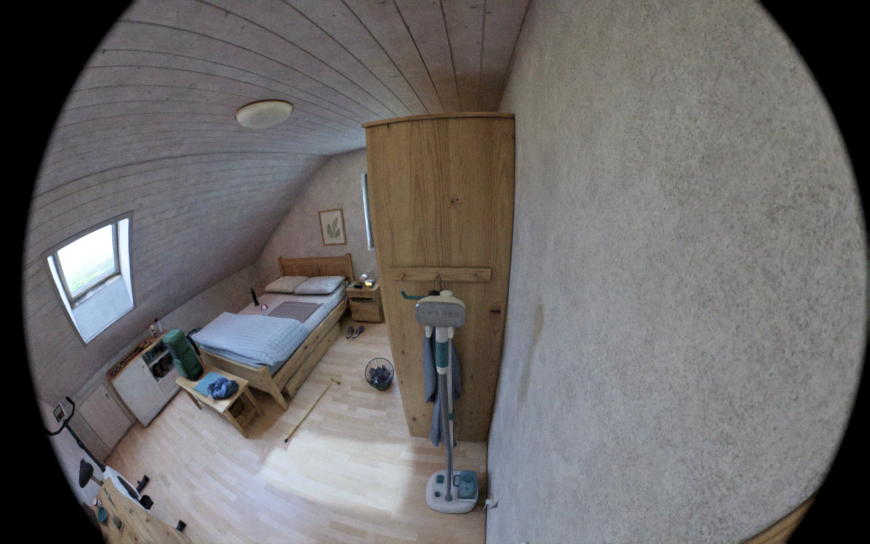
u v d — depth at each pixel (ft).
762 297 0.191
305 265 11.435
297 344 6.688
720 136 0.231
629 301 0.723
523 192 2.551
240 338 5.967
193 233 5.024
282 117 2.825
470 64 2.333
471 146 2.872
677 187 0.433
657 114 0.426
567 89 1.011
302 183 9.366
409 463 5.053
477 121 2.711
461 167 3.011
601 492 0.631
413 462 5.084
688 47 0.183
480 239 3.417
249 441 4.802
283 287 10.076
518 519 1.611
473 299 3.839
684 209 0.421
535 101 1.669
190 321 7.381
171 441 3.517
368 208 10.484
